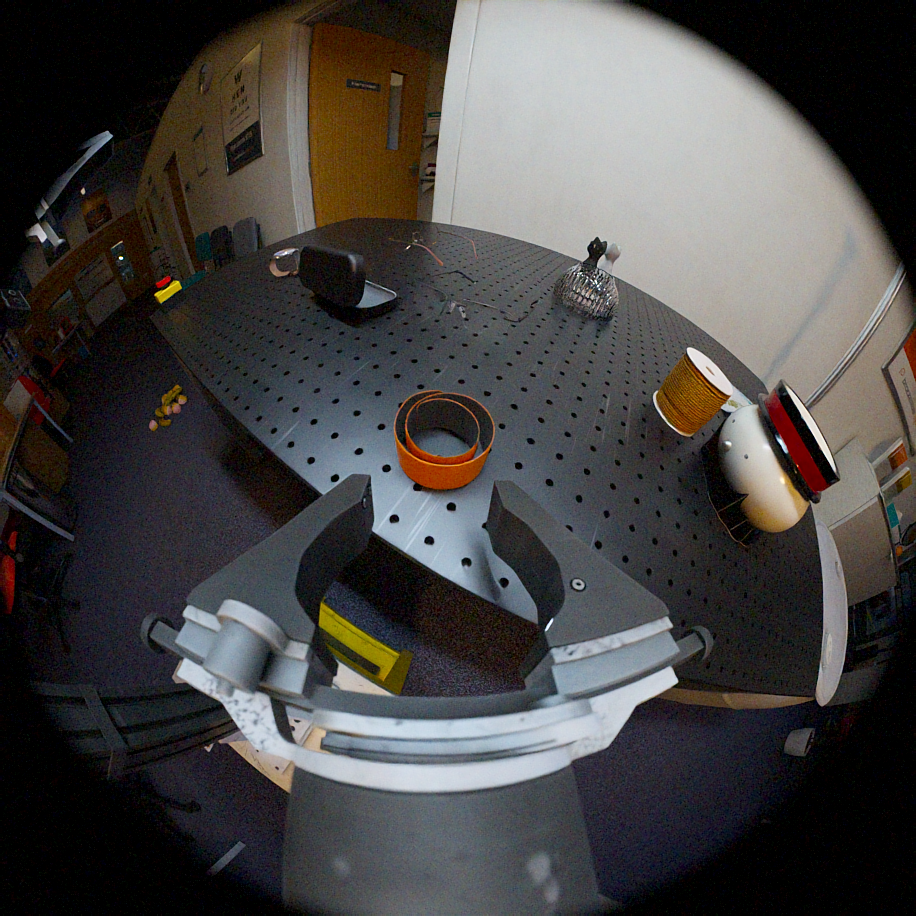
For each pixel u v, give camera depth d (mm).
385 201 1243
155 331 1649
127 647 354
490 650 708
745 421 151
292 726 215
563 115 279
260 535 815
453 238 536
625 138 260
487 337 270
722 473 176
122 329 1870
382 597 772
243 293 332
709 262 394
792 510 103
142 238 2052
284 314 280
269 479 940
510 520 100
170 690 92
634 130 225
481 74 219
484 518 163
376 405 204
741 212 217
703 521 173
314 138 569
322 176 796
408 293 318
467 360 244
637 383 265
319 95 348
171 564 653
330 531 85
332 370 223
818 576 125
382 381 219
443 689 626
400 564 839
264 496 899
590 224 532
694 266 435
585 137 314
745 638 108
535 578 88
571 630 54
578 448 201
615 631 52
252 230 933
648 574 151
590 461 195
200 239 1201
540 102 265
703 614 127
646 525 168
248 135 443
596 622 55
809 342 270
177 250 1765
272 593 54
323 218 1014
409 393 214
